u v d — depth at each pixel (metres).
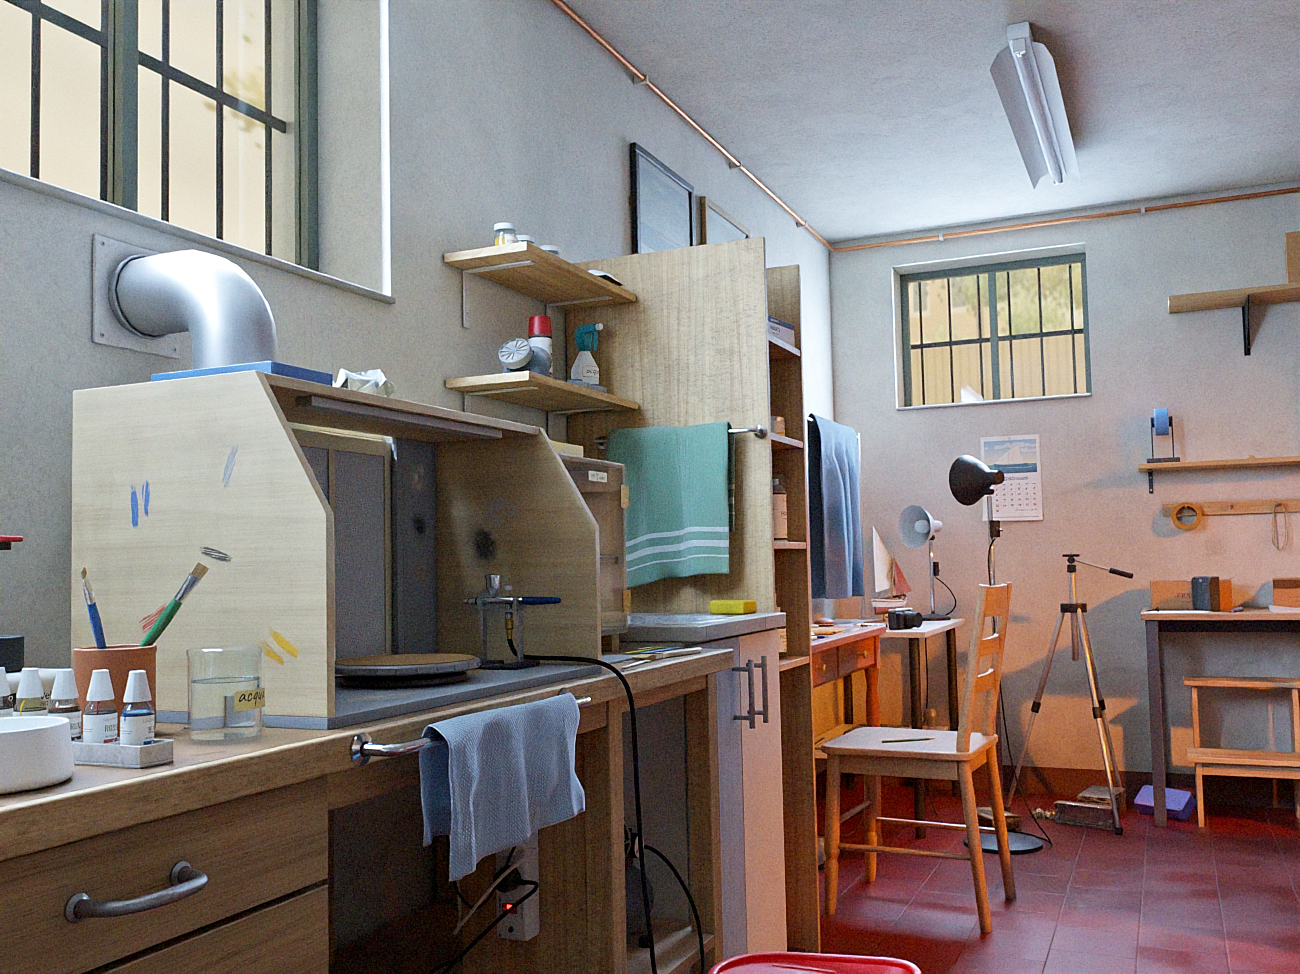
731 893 2.261
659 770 2.141
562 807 1.359
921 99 3.623
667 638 2.139
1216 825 4.155
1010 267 5.080
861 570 4.708
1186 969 2.726
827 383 5.121
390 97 2.253
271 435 1.172
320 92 2.317
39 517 1.512
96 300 1.600
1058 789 4.745
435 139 2.389
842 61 3.335
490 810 1.233
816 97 3.590
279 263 1.925
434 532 1.782
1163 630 4.572
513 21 2.707
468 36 2.523
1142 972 2.712
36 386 1.516
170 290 1.572
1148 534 4.651
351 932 2.041
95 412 1.275
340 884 2.020
